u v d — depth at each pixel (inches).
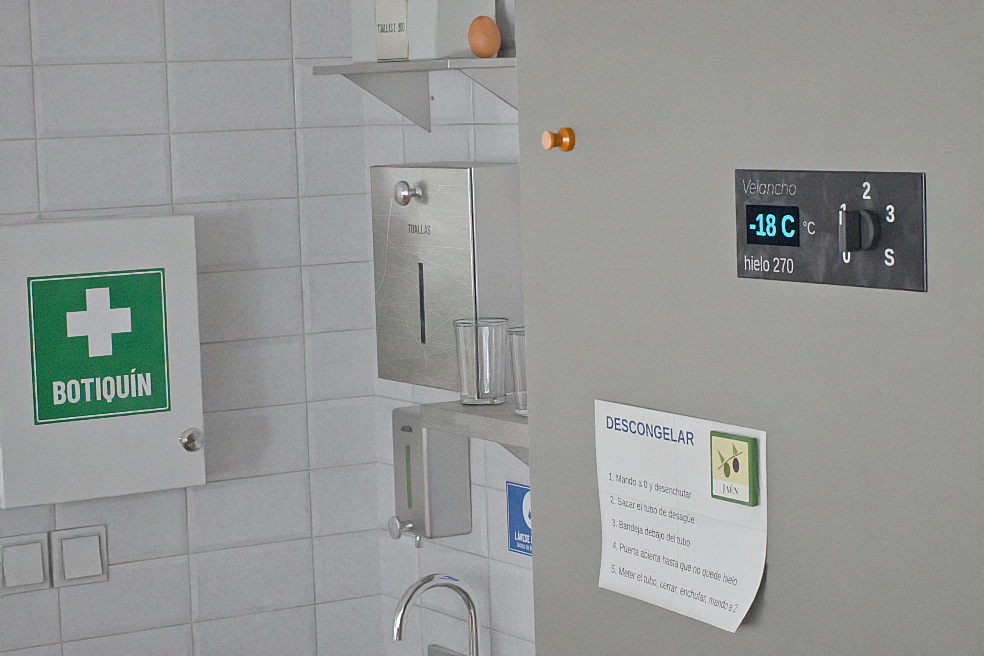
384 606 150.46
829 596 68.58
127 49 140.00
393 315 136.44
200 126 142.64
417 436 139.25
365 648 150.34
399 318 135.89
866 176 65.73
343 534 149.18
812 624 69.32
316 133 146.47
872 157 65.60
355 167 147.93
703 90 71.73
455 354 131.02
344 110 147.32
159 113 141.23
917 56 63.79
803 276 68.32
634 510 76.23
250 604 146.18
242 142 144.02
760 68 69.39
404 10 132.90
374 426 149.70
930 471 64.60
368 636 150.40
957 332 63.30
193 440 136.57
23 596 138.83
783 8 68.31
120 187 140.30
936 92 63.28
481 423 121.90
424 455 138.82
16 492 132.83
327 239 147.27
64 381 133.82
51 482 133.81
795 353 69.03
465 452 139.99
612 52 75.53
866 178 65.73
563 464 79.68
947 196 63.23
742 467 70.88
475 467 139.93
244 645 146.11
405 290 135.08
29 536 138.45
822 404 68.19
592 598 78.83
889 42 64.67
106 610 141.48
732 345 71.49
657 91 73.68
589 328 77.78
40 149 137.79
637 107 74.62
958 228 62.97
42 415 133.30
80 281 133.94
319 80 146.35
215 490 144.53
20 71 136.85
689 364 73.36
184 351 137.36
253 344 145.23
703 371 72.79
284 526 147.00
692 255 72.82
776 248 69.25
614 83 75.56
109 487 135.57
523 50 79.81
